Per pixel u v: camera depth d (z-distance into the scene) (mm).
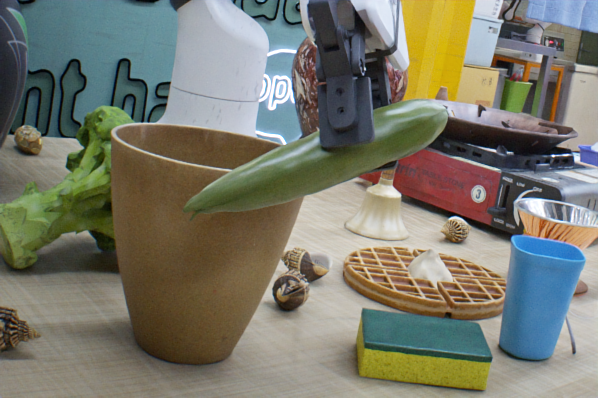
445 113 546
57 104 1880
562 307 708
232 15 993
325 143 495
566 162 1337
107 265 739
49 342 556
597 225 976
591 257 1123
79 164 765
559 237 926
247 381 572
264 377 584
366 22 525
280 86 2349
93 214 716
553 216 1011
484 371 628
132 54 2007
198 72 977
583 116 7944
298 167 489
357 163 507
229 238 551
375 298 798
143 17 2015
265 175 482
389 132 517
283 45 2337
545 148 1285
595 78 8001
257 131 2301
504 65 7108
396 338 633
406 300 785
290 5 2336
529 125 1439
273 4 2294
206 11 974
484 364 628
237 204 478
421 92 2738
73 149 1156
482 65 3185
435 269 856
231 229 550
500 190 1154
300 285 738
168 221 542
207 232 545
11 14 849
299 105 1409
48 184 953
